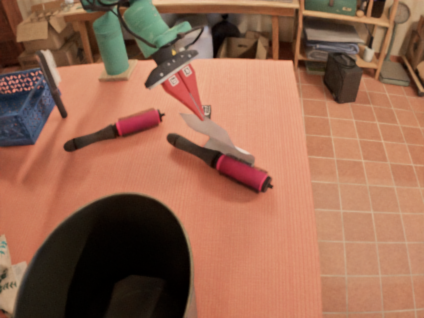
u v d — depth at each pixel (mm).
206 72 1066
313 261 606
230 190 737
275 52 2162
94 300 443
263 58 2416
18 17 2817
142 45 598
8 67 3150
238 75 1045
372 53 2420
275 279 587
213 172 775
